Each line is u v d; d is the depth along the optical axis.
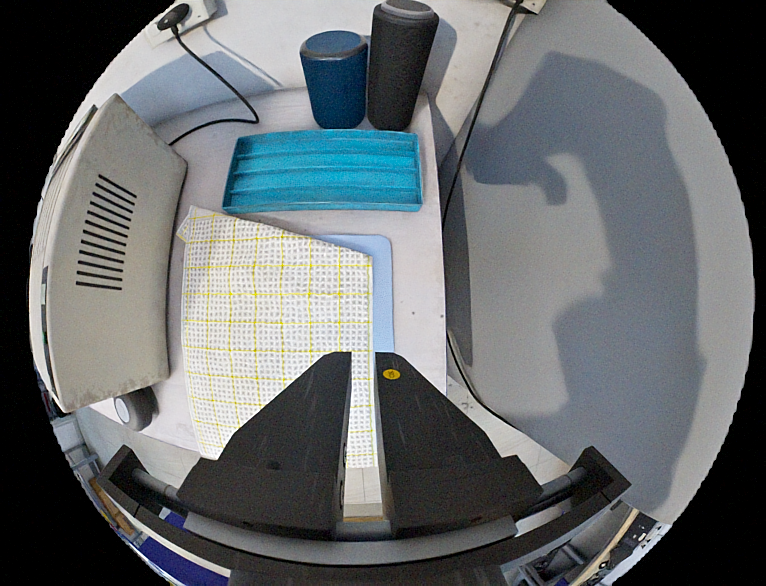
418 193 0.288
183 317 0.241
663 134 0.063
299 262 0.261
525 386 0.253
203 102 0.256
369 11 0.162
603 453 0.125
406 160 0.297
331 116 0.251
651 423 0.088
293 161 0.275
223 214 0.254
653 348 0.100
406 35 0.141
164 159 0.195
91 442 0.611
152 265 0.207
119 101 0.073
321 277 0.263
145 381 0.180
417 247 0.294
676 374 0.076
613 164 0.121
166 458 0.811
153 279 0.209
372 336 0.271
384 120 0.271
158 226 0.211
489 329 0.347
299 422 0.059
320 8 0.147
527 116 0.212
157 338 0.213
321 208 0.274
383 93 0.224
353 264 0.268
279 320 0.254
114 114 0.077
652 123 0.069
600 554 0.347
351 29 0.191
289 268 0.259
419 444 0.055
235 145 0.248
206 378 0.239
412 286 0.290
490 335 0.344
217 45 0.154
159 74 0.142
